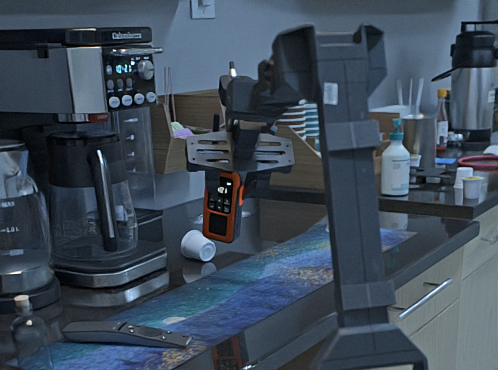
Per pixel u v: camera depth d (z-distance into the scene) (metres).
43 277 1.208
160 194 1.832
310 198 2.015
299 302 1.212
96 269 1.276
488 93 2.755
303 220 1.718
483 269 2.050
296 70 0.692
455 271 1.676
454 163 2.363
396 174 1.914
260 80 0.757
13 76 1.206
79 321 1.154
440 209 1.851
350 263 0.688
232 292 1.262
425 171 2.122
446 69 3.166
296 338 1.084
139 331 1.055
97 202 1.230
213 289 1.277
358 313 0.691
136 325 1.071
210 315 1.163
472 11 3.290
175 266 1.408
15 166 1.133
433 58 3.035
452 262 1.649
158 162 1.547
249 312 1.172
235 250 1.500
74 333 1.062
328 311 1.171
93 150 1.260
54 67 1.165
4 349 1.058
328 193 0.691
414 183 2.084
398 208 1.903
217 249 1.510
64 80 1.165
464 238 1.609
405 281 1.381
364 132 0.681
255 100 0.918
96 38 1.147
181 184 1.890
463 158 2.389
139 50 1.177
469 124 2.785
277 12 2.096
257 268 1.383
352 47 0.681
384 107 2.611
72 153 1.256
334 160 0.681
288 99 0.839
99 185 1.219
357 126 0.681
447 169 2.150
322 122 0.685
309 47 0.682
